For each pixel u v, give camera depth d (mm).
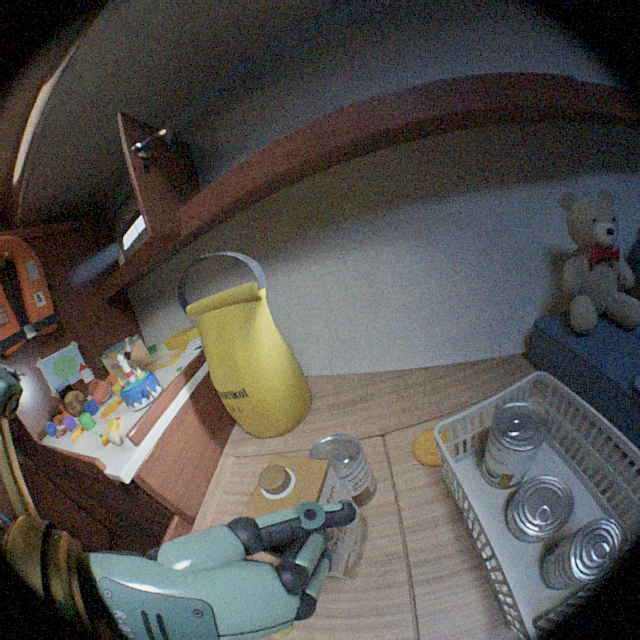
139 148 372
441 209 437
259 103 524
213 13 204
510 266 396
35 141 220
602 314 229
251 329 405
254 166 400
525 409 195
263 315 410
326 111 454
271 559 212
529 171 307
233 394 419
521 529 115
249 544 59
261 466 398
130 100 406
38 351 463
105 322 843
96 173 667
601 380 163
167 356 680
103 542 497
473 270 440
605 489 83
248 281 721
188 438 382
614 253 158
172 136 403
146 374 423
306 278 630
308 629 103
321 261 600
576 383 220
